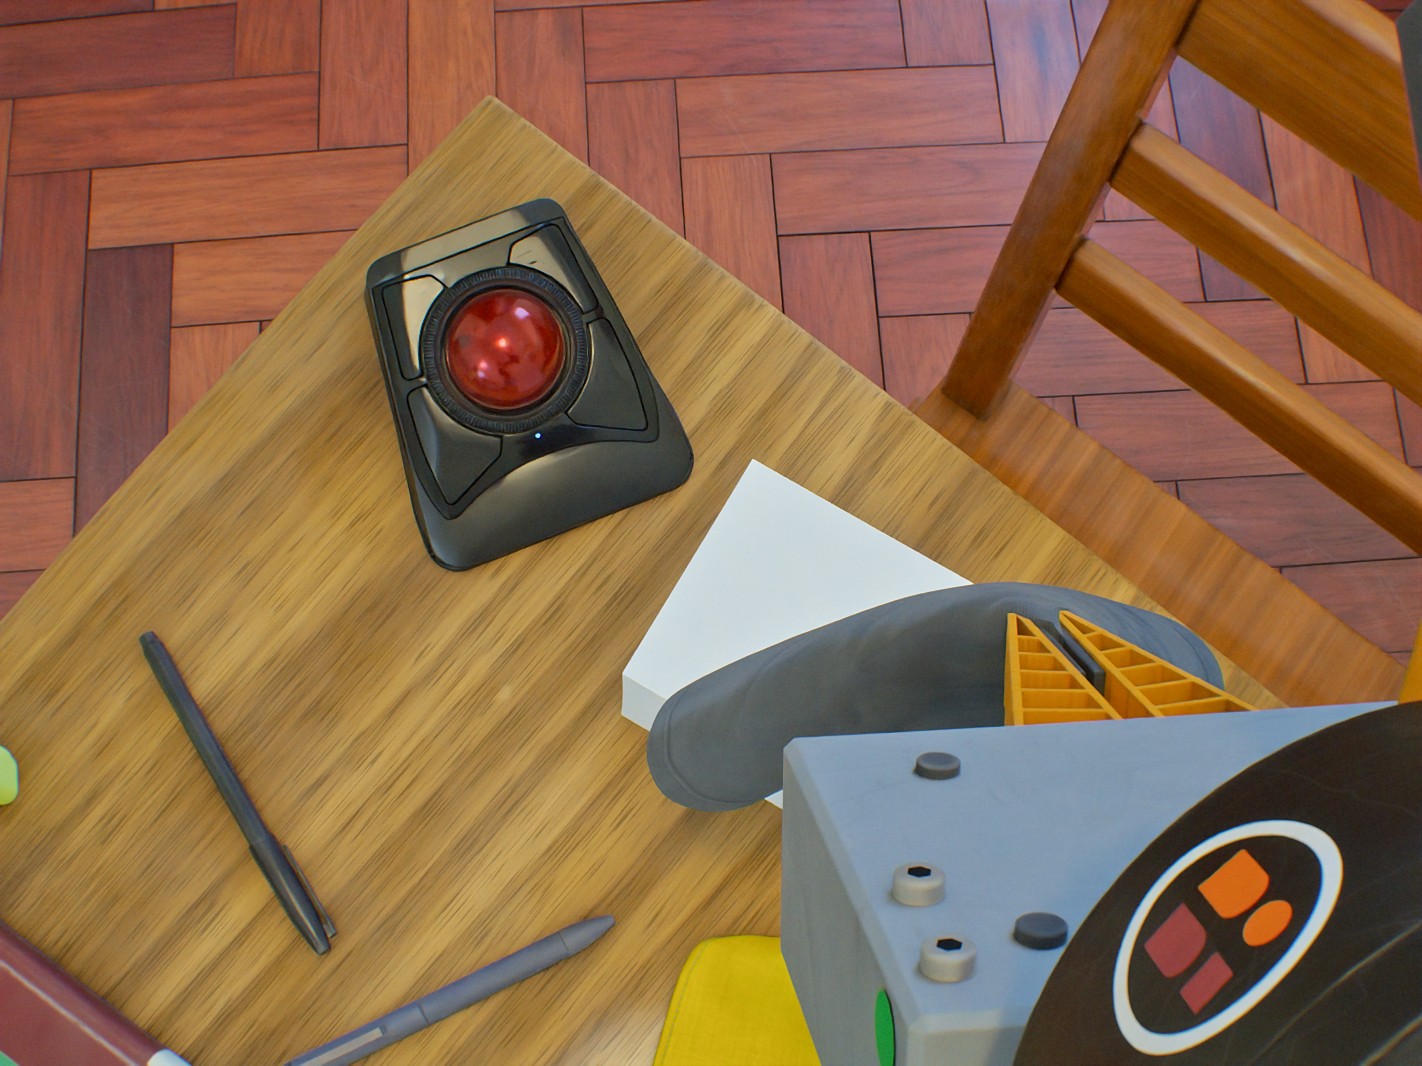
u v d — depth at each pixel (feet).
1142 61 2.550
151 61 5.452
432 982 2.373
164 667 2.451
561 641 2.498
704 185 5.350
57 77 5.437
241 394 2.589
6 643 2.487
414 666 2.486
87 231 5.304
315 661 2.487
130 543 2.528
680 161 5.380
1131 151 2.745
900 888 0.725
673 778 1.585
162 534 2.532
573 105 5.418
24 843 2.413
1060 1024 0.535
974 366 3.429
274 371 2.598
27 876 2.401
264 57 5.456
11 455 5.108
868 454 2.574
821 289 5.267
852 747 0.875
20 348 5.196
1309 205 5.362
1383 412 5.188
